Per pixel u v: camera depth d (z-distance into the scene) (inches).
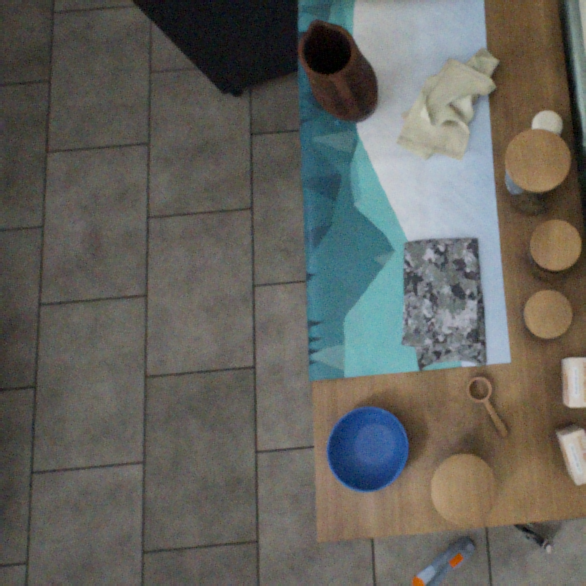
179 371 76.29
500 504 39.27
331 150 43.35
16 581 71.94
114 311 77.68
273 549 72.52
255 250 79.07
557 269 36.74
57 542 72.72
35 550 72.56
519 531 72.80
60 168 81.12
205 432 74.96
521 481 39.52
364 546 72.55
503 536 72.70
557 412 40.30
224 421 75.19
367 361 40.89
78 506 73.44
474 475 32.66
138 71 83.63
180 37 67.42
